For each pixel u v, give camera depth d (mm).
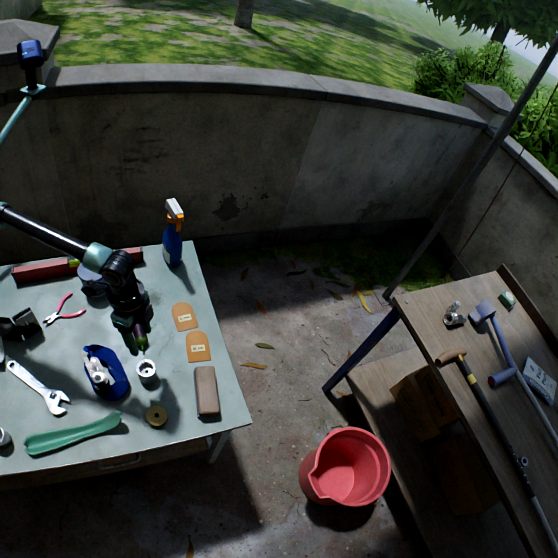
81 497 1142
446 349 1058
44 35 952
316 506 1357
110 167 1407
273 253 2257
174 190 1650
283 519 1293
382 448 1301
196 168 1597
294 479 1419
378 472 1297
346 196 2165
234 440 1476
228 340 1796
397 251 2603
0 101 959
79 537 1038
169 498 1245
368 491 1251
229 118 1447
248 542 1201
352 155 1895
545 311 1876
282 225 2170
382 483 1224
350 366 1480
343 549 1248
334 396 1732
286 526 1276
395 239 2692
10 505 1019
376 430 1433
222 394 845
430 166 2212
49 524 1030
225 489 1326
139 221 1715
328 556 1219
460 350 1029
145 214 1695
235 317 1896
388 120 1767
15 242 1477
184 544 1138
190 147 1493
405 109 1713
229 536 1201
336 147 1807
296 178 1892
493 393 987
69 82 1049
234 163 1657
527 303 1281
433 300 1186
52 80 1041
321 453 1518
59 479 1030
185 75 1253
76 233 1604
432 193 2480
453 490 1245
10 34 850
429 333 1084
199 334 927
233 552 1161
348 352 1919
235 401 842
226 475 1366
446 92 4345
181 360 875
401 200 2410
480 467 1200
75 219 1538
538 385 1017
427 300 1179
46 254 1616
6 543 919
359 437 1378
